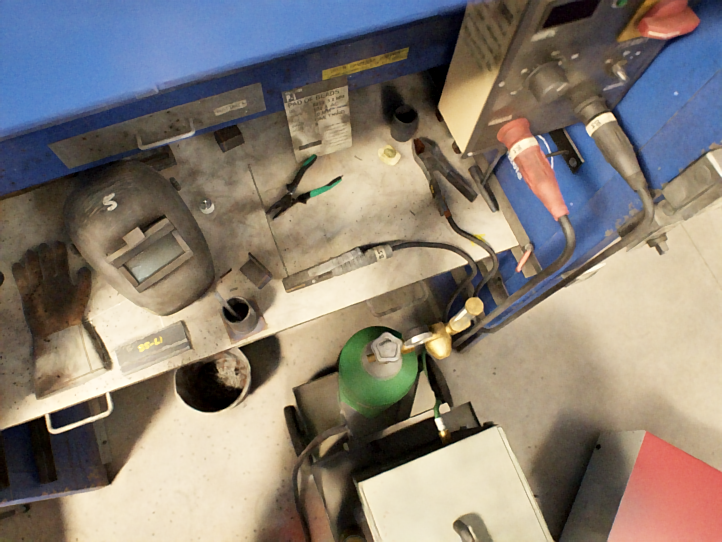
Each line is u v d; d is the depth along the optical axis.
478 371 1.983
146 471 1.817
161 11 0.175
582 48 0.562
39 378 1.012
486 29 0.547
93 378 1.033
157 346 1.060
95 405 1.886
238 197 1.200
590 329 2.056
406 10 0.218
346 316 2.042
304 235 1.171
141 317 1.092
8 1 0.152
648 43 0.604
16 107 0.189
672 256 2.182
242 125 1.270
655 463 1.571
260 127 1.270
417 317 2.050
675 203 0.694
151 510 1.773
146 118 0.982
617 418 1.935
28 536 1.727
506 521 0.908
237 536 1.754
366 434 1.152
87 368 1.021
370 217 1.193
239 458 1.844
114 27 0.174
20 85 0.181
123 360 1.048
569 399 1.955
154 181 0.983
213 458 1.841
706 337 2.059
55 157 0.988
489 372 1.983
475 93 0.620
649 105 0.712
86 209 0.926
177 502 1.785
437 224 1.192
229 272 1.135
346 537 1.096
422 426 1.330
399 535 0.895
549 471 1.862
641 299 2.108
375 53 1.059
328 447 1.724
